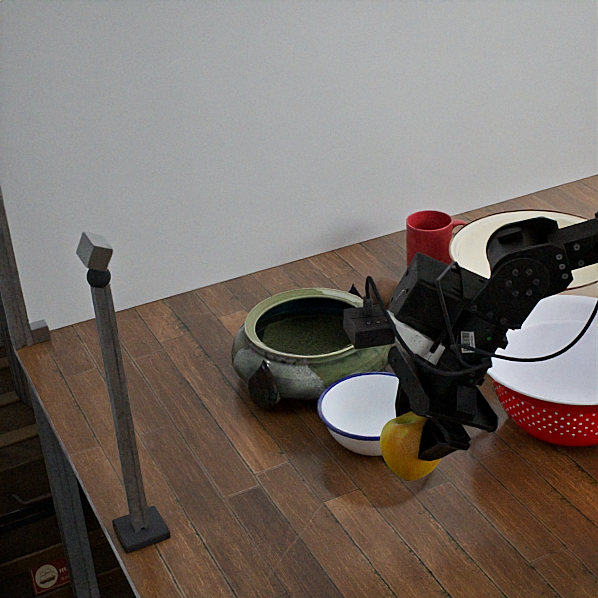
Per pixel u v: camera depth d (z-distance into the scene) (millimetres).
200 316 1953
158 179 1912
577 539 1424
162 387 1775
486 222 1956
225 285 2041
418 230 1966
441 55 2051
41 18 1715
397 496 1516
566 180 2309
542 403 1499
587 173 2325
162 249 1972
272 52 1904
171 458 1619
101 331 1324
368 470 1567
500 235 1125
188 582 1404
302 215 2068
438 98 2088
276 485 1552
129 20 1775
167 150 1897
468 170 2189
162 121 1871
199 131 1907
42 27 1721
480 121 2152
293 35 1907
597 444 1583
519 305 1116
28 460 2217
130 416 1391
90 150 1838
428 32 2019
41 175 1820
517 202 2252
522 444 1594
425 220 2036
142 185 1904
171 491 1556
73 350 1886
